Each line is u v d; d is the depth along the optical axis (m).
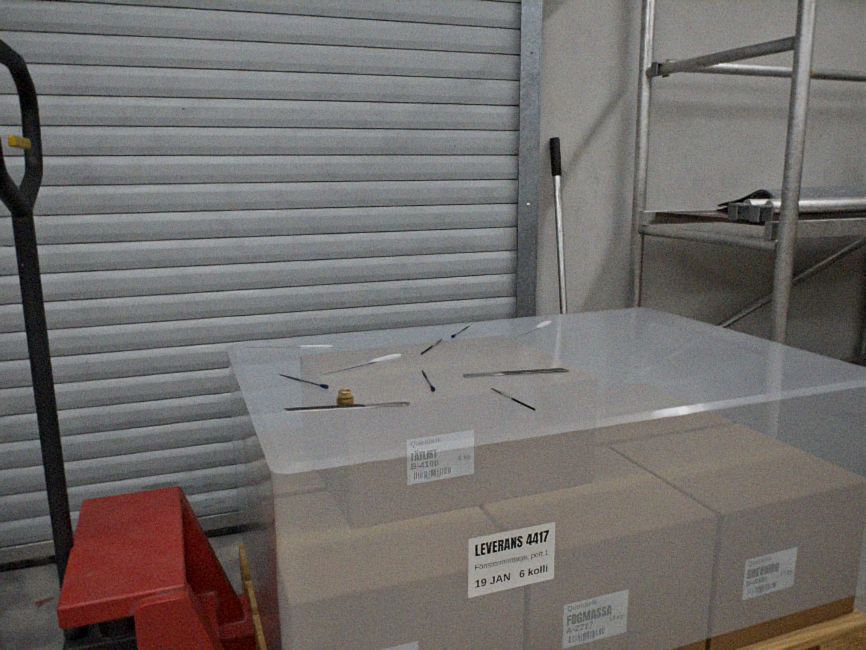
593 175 2.369
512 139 2.181
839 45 2.614
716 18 2.414
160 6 1.797
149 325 1.932
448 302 2.220
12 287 1.798
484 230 2.213
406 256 2.146
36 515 1.926
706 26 2.407
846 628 1.441
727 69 2.288
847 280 2.854
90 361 1.895
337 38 1.951
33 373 1.179
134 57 1.791
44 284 1.821
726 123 2.510
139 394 1.953
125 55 1.784
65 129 1.774
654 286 2.539
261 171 1.950
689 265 2.573
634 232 2.385
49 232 1.802
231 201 1.938
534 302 2.289
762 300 2.632
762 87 2.533
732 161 2.550
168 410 1.988
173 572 1.179
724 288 2.648
